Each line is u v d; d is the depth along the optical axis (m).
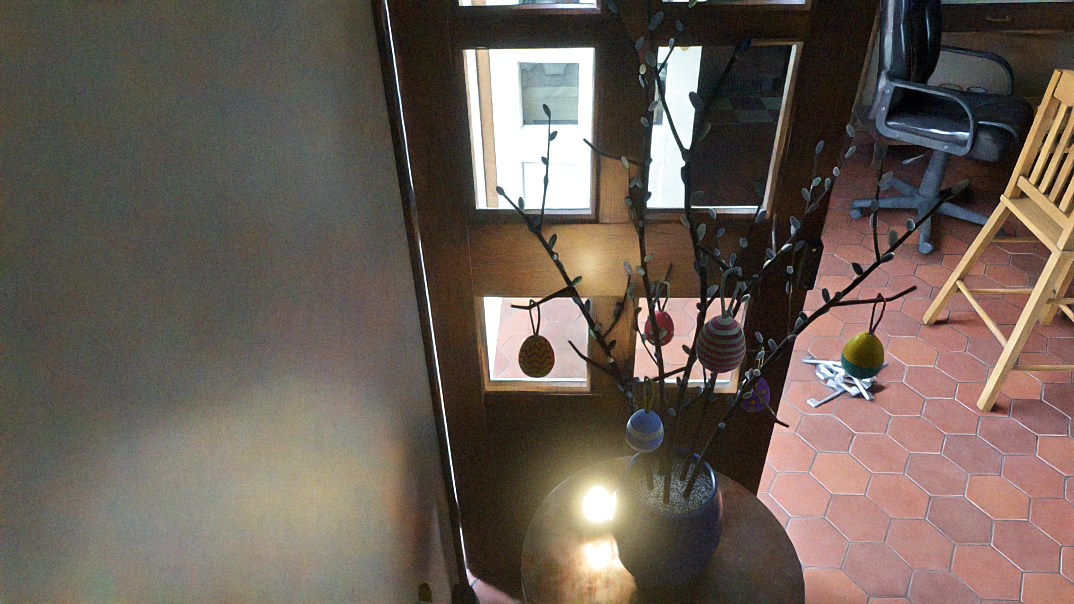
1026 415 2.339
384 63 1.077
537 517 1.238
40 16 0.384
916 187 3.592
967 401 2.397
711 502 1.010
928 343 2.638
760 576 1.136
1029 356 2.566
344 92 0.905
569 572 1.152
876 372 0.786
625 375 0.903
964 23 3.315
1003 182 3.606
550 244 0.815
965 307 2.803
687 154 0.547
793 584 1.124
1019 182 2.272
